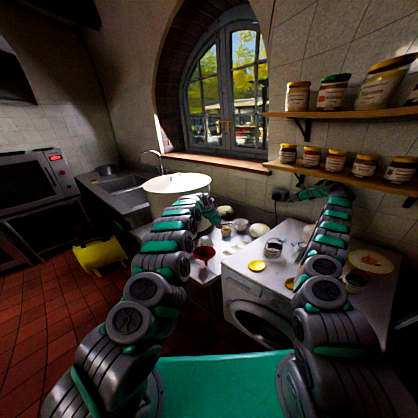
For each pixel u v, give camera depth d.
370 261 0.629
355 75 0.594
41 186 1.574
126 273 1.758
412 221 0.681
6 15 1.517
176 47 1.188
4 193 1.408
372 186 0.564
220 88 1.303
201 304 1.218
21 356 1.075
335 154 0.691
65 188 1.725
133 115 1.826
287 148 0.821
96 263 1.586
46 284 1.599
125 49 1.387
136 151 2.170
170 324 0.339
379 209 0.753
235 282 0.787
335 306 0.318
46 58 1.677
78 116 2.021
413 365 0.690
